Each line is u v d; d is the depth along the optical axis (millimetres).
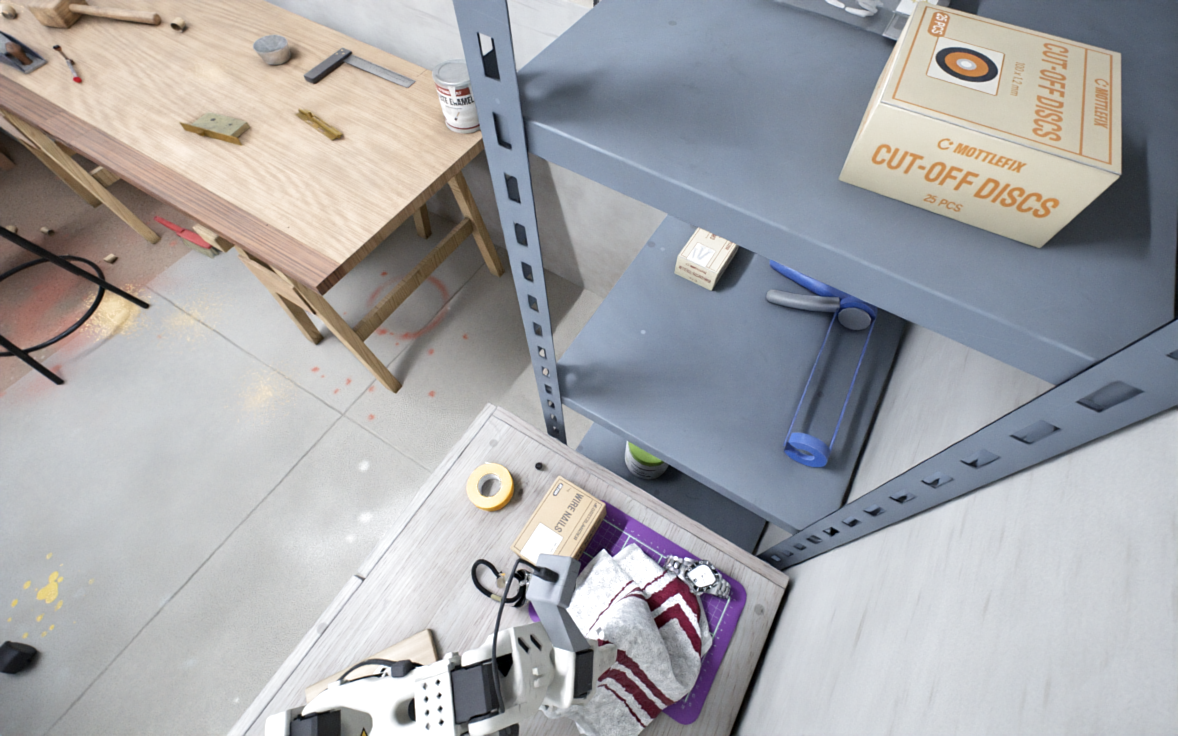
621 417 686
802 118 340
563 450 760
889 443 610
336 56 1395
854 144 306
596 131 327
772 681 583
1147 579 221
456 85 1175
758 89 354
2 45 1335
